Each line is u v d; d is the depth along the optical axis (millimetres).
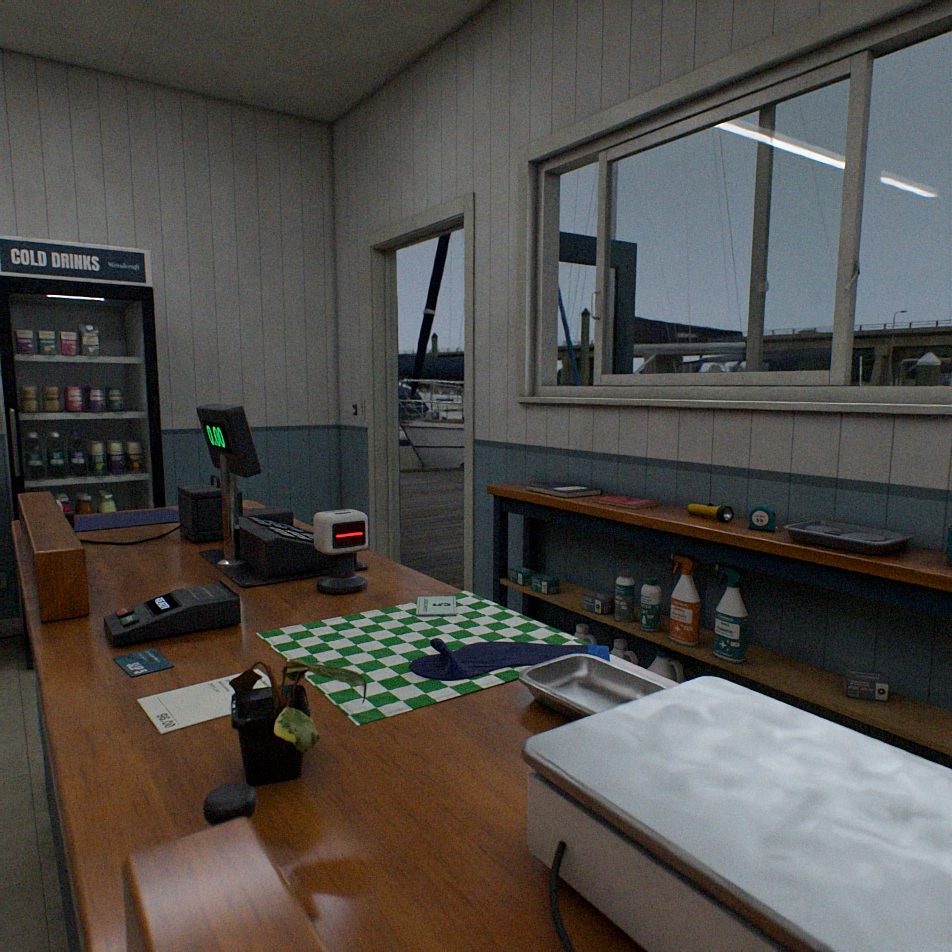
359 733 758
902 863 407
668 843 426
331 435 4575
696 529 2008
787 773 502
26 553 1421
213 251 4040
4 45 3359
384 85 3782
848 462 1879
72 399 3246
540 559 2985
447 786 658
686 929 422
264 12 3057
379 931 482
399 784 661
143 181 3799
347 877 535
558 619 2917
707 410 2236
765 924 371
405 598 1243
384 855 560
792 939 358
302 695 692
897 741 1828
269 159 4160
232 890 359
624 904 465
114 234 3750
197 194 3959
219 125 3984
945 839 429
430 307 11253
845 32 1818
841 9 1797
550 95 2723
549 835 526
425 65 3436
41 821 2107
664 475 2399
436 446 11326
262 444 4325
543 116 2765
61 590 1115
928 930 357
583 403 2659
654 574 2468
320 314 4442
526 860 555
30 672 3205
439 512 7344
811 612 1997
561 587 2740
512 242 2982
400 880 532
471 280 3231
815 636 1993
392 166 3775
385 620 1123
